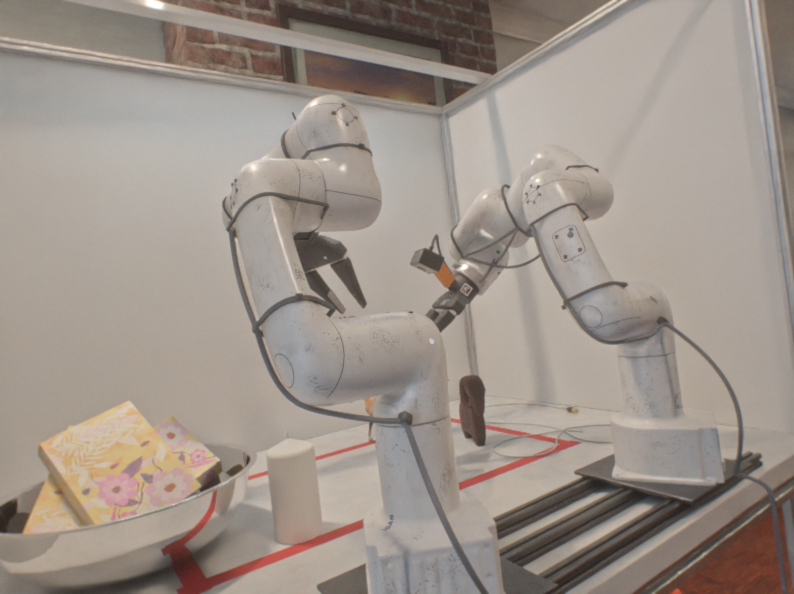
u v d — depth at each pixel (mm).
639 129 1100
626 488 711
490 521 475
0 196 981
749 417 970
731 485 721
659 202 1077
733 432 955
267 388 1241
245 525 784
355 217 568
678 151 1036
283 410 1259
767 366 937
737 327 973
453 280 982
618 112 1137
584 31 1190
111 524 560
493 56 2272
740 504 706
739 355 975
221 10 1634
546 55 1284
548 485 803
